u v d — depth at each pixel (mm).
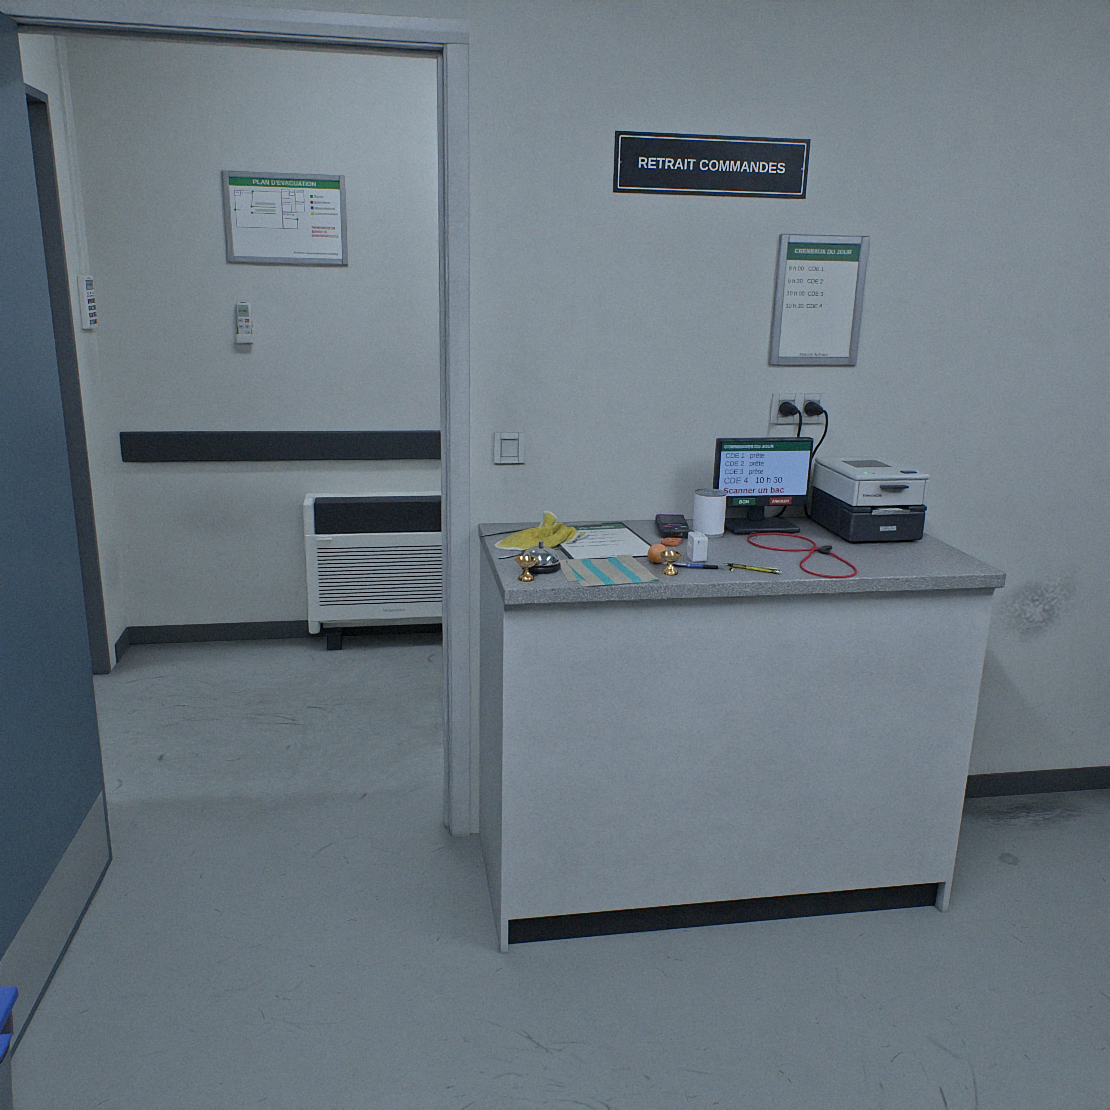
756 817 2416
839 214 2586
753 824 2420
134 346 3923
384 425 4170
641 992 2281
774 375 2675
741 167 2507
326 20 2255
